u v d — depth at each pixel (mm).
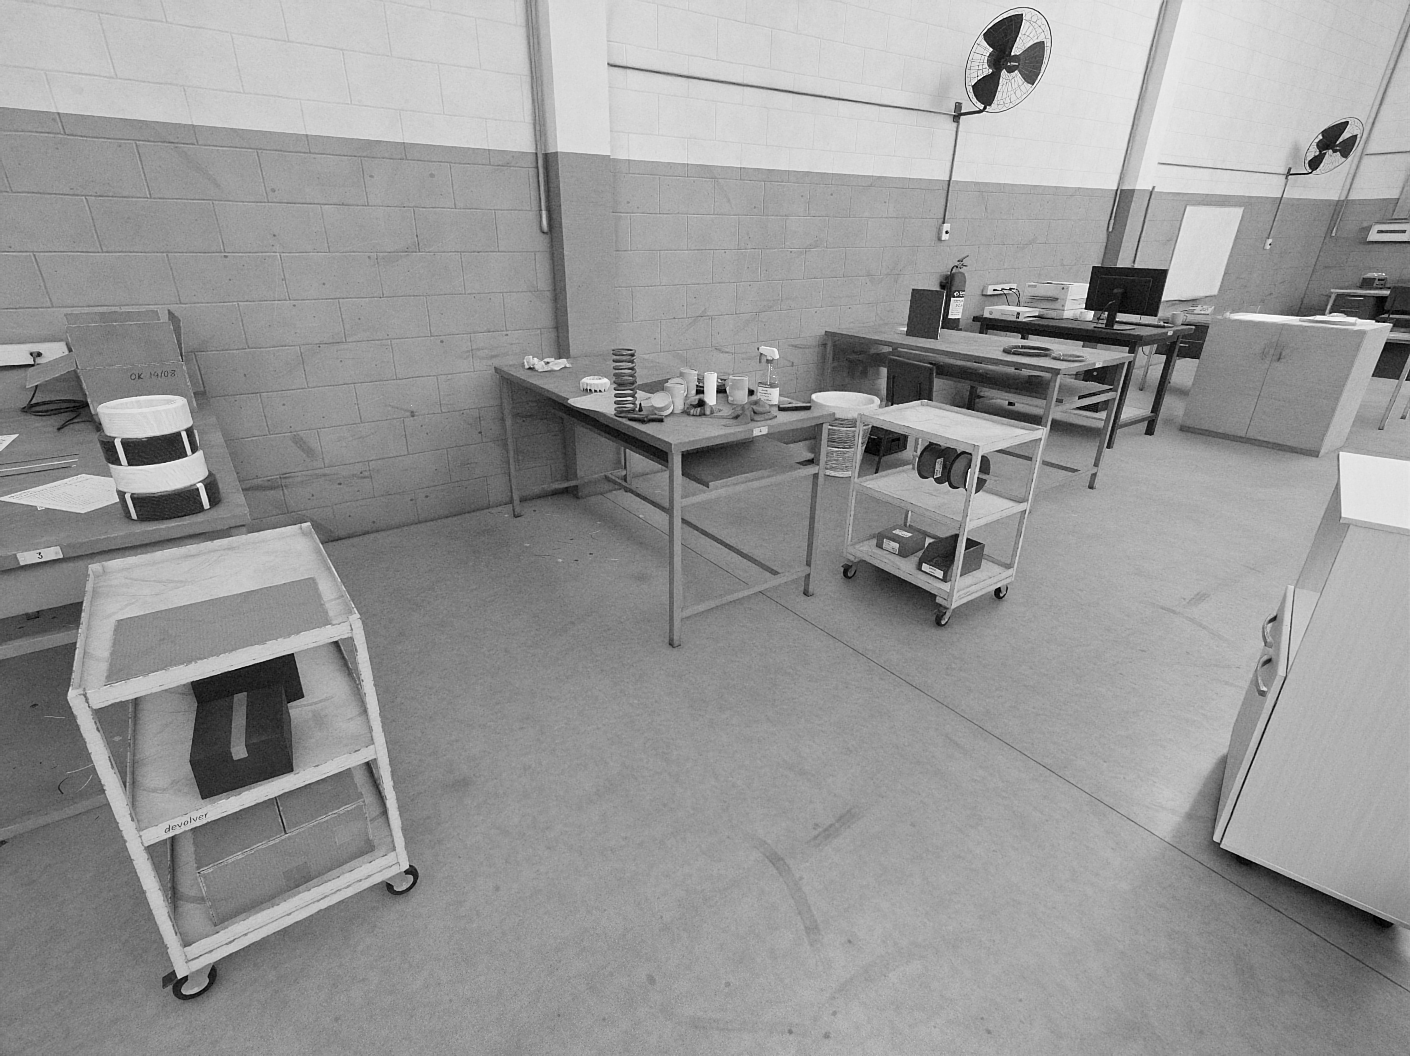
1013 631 2922
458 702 2450
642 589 3217
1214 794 2104
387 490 3737
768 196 4539
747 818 1986
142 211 2839
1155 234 7569
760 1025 1482
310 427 3428
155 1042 1453
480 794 2060
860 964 1605
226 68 2848
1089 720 2404
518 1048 1438
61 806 1824
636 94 3829
